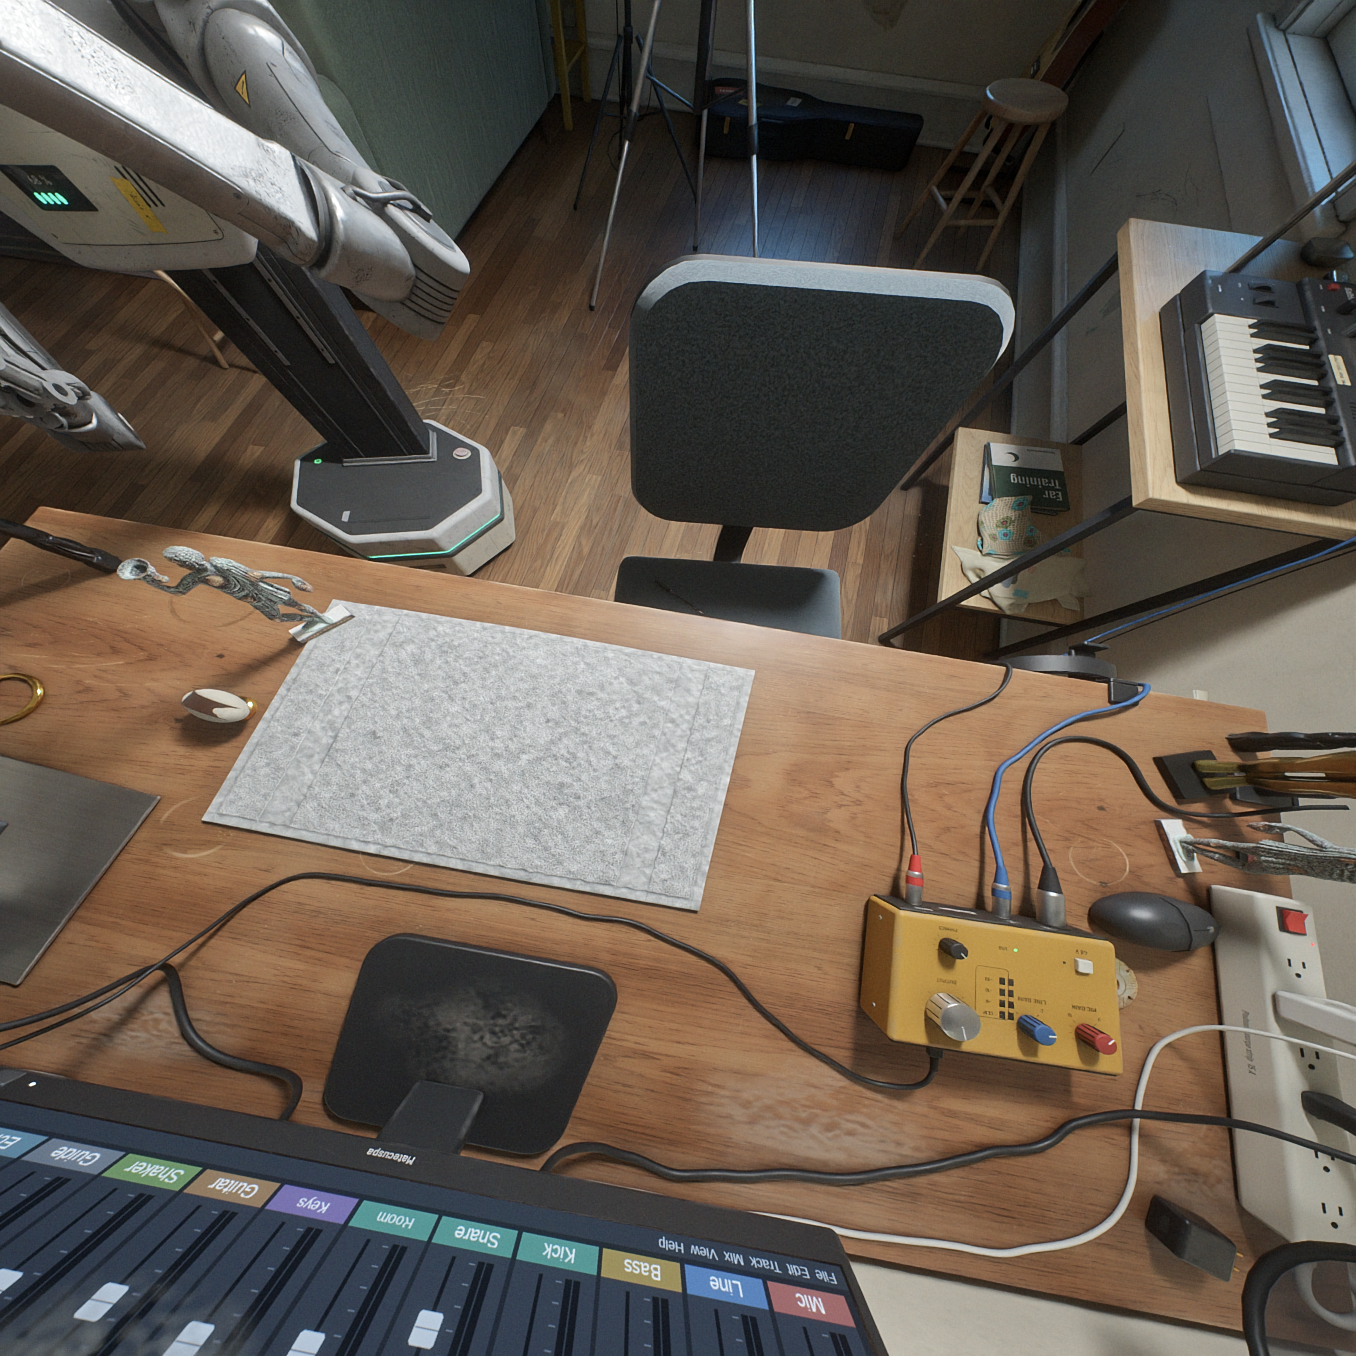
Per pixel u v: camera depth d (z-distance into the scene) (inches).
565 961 14.72
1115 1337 12.30
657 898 15.23
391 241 14.13
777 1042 14.21
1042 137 57.54
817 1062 14.08
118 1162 8.21
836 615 31.20
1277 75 37.26
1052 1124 13.78
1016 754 17.26
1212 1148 13.72
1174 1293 12.65
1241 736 17.40
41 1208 7.31
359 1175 8.74
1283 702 26.81
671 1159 13.22
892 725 17.60
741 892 15.54
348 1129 13.20
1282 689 27.02
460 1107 12.39
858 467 22.38
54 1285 6.43
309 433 57.34
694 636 18.52
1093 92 67.28
